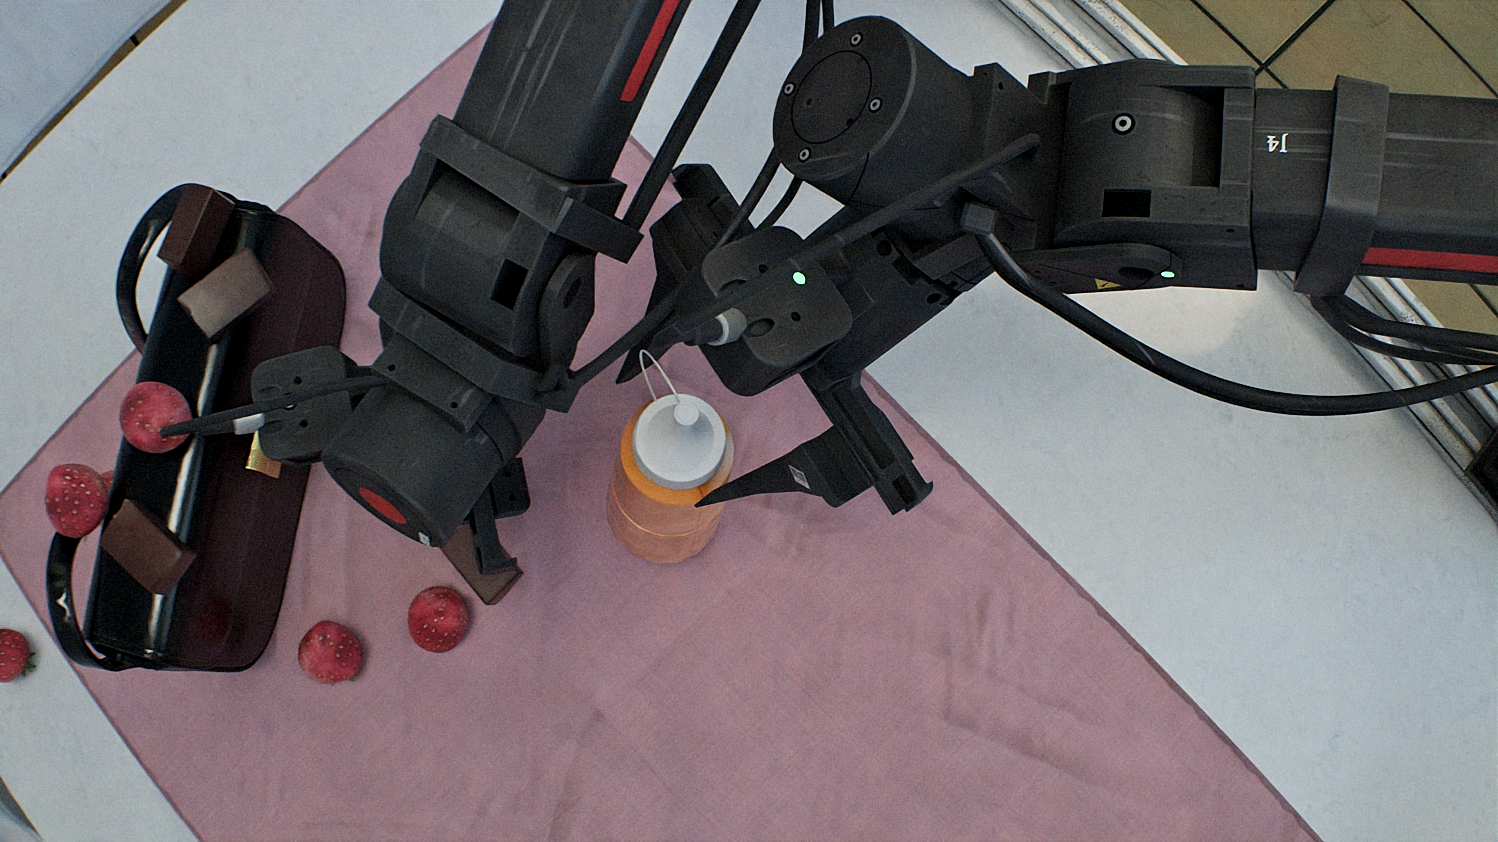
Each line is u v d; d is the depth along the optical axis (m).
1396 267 0.359
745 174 0.745
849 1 0.766
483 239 0.403
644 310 0.730
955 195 0.399
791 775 0.679
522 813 0.678
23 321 0.741
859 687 0.687
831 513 0.705
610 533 0.706
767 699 0.687
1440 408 0.688
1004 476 0.708
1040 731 0.680
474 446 0.454
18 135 0.751
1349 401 0.387
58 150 0.764
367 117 0.759
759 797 0.677
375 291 0.450
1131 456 0.708
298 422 0.506
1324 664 0.683
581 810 0.678
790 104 0.402
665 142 0.486
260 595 0.668
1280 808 0.667
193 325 0.589
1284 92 0.357
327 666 0.661
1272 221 0.353
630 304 0.731
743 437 0.715
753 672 0.690
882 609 0.695
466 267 0.405
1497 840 0.657
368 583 0.704
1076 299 0.726
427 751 0.685
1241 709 0.679
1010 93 0.392
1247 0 1.652
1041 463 0.709
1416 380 0.692
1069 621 0.691
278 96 0.765
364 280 0.738
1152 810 0.670
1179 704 0.680
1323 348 0.718
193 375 0.584
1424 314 0.699
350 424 0.447
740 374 0.399
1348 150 0.339
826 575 0.699
